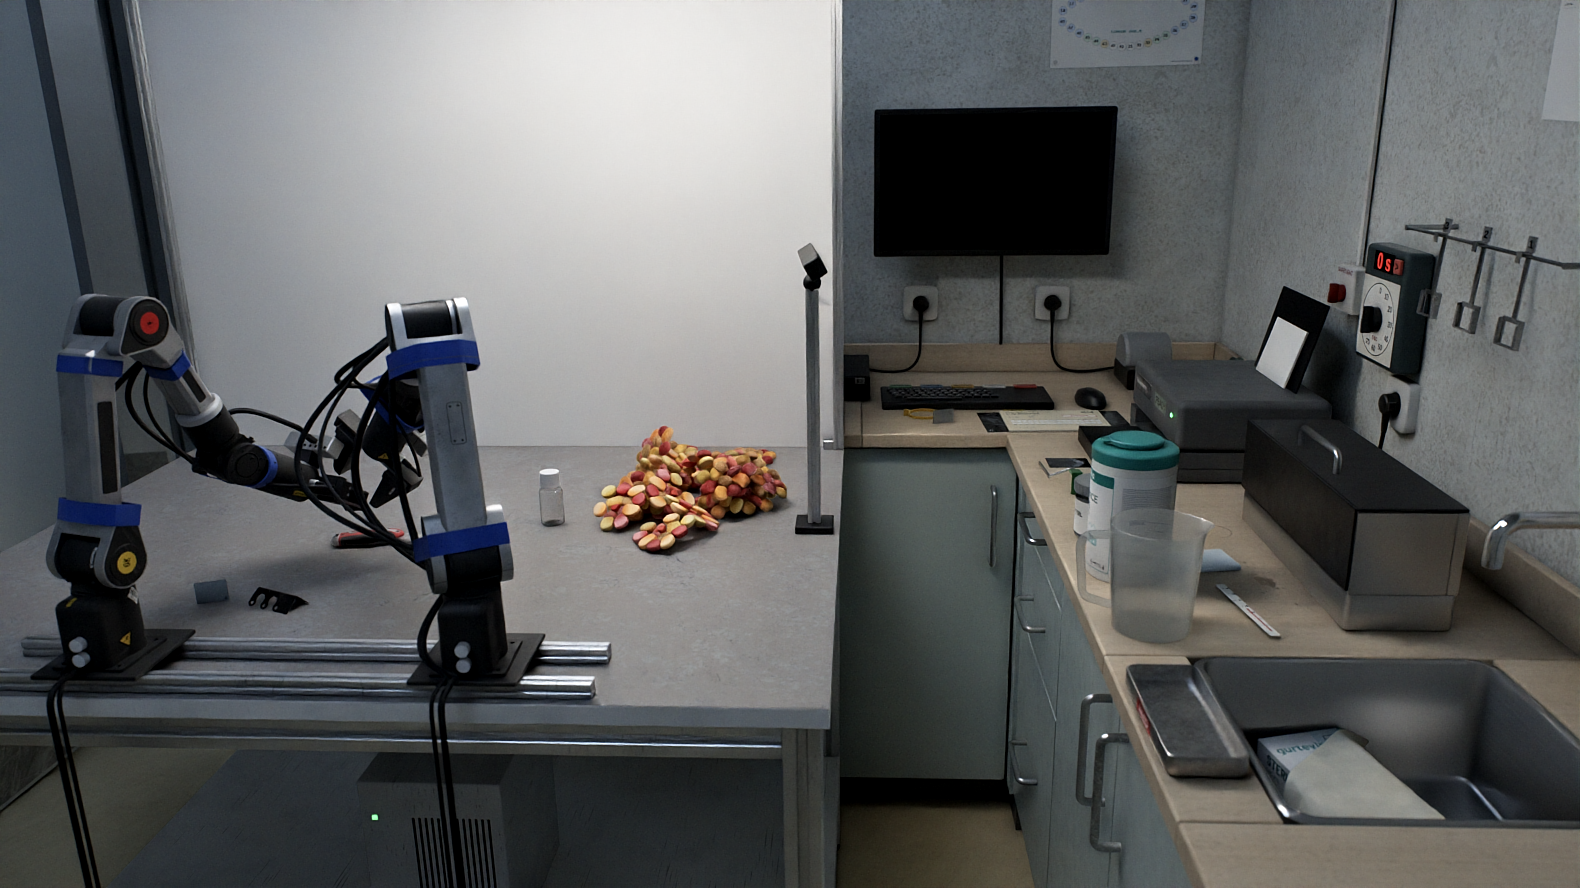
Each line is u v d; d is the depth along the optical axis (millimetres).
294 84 2164
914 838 2547
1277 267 2445
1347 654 1416
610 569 1725
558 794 2318
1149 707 1294
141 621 1430
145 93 2165
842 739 2582
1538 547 1511
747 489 1938
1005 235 2680
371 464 2239
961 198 2661
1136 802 1425
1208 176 2722
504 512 1969
